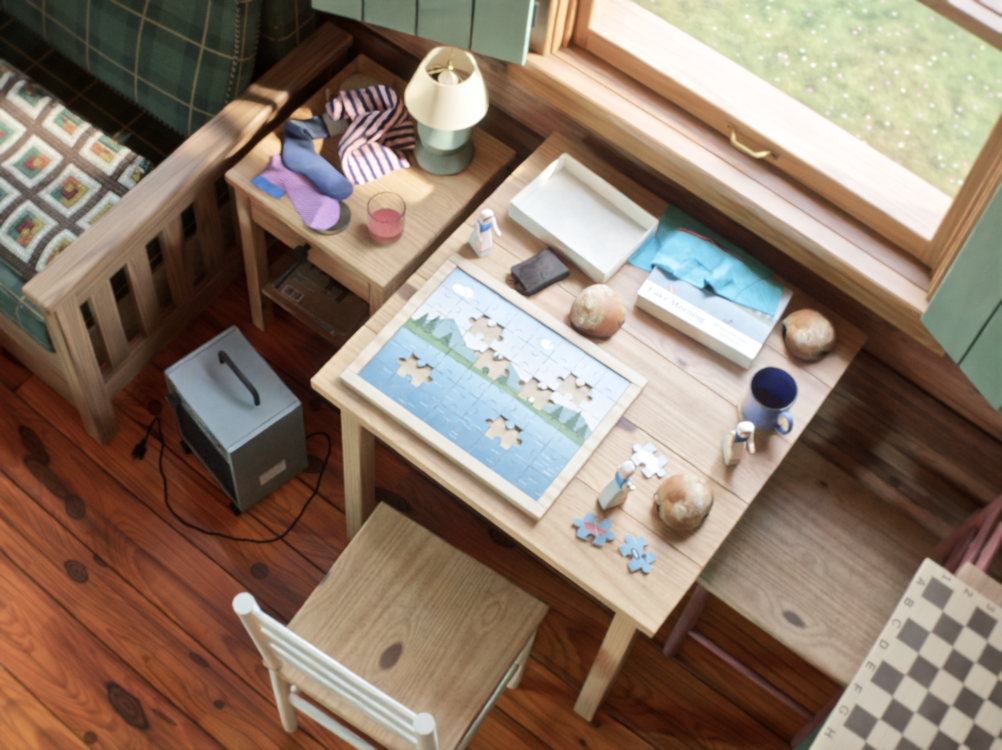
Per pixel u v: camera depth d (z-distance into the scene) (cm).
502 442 246.3
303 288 324.5
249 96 295.8
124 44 302.3
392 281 279.9
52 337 284.6
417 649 255.4
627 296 264.2
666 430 250.1
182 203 291.3
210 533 312.0
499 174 296.1
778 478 277.8
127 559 308.0
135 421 326.6
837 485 277.8
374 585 261.2
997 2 208.2
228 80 296.2
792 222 254.4
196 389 293.7
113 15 299.3
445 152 287.1
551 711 296.7
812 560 269.1
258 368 297.2
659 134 262.9
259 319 336.2
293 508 317.1
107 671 294.5
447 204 288.6
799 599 264.7
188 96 301.5
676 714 297.8
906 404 275.9
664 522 240.9
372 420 247.5
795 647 259.9
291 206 286.0
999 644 194.0
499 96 294.1
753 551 269.4
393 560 264.0
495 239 268.9
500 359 254.7
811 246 253.7
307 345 339.1
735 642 307.1
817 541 271.2
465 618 259.0
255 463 298.7
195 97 300.9
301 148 292.6
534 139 299.5
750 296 260.7
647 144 264.5
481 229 259.9
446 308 259.0
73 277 270.0
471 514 319.2
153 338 314.8
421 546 265.9
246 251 313.0
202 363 296.9
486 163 294.7
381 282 277.9
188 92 300.9
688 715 297.9
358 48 316.1
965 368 237.7
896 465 293.2
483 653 255.8
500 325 258.3
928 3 210.0
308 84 307.0
